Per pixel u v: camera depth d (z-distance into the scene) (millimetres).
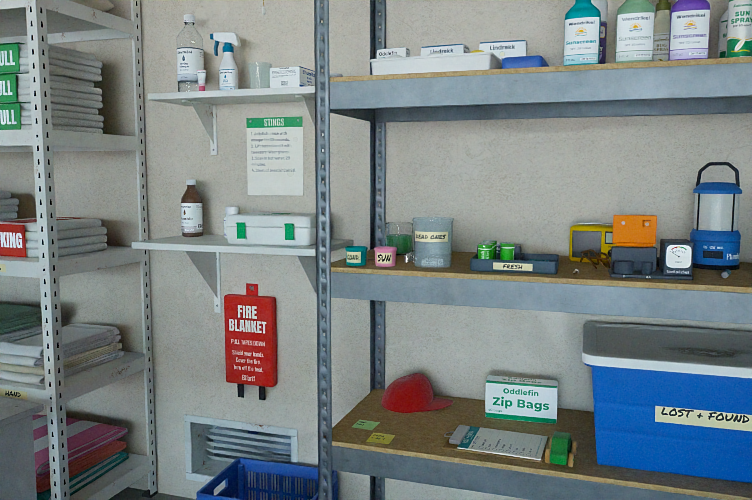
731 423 1463
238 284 2272
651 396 1507
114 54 2339
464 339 2040
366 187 2092
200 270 2192
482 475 1597
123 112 2351
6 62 2014
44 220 1927
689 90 1376
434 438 1734
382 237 2084
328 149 1638
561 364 1955
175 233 2332
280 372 2254
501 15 1912
